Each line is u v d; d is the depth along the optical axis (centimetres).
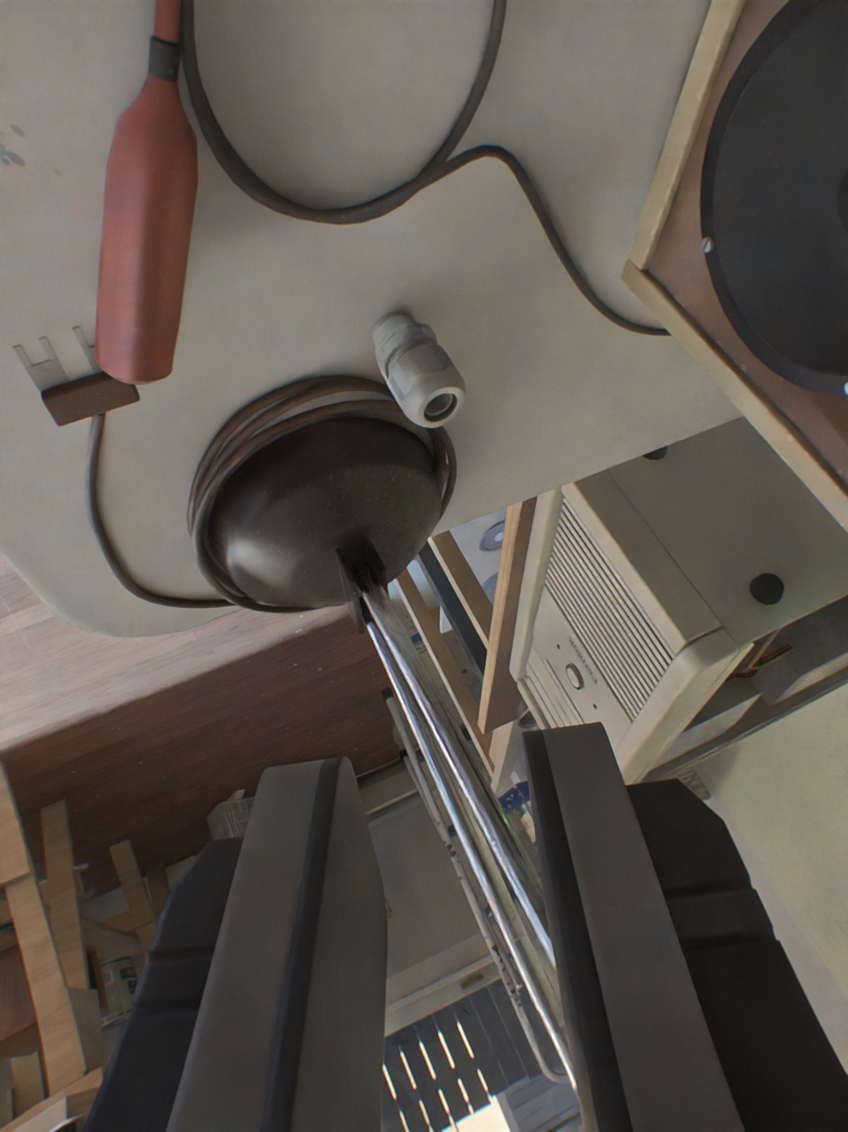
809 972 144.8
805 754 121.2
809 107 19.4
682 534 50.7
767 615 47.5
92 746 193.9
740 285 22.6
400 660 24.3
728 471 53.6
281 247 21.0
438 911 290.0
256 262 21.0
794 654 78.8
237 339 22.8
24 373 20.6
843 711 108.5
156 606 31.6
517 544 63.7
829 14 17.6
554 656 72.2
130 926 244.0
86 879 270.0
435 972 277.3
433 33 18.0
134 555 28.5
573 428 34.6
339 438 26.4
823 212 20.8
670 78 21.9
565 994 5.2
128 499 26.1
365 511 26.8
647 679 54.9
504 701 97.1
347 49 17.5
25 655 152.2
